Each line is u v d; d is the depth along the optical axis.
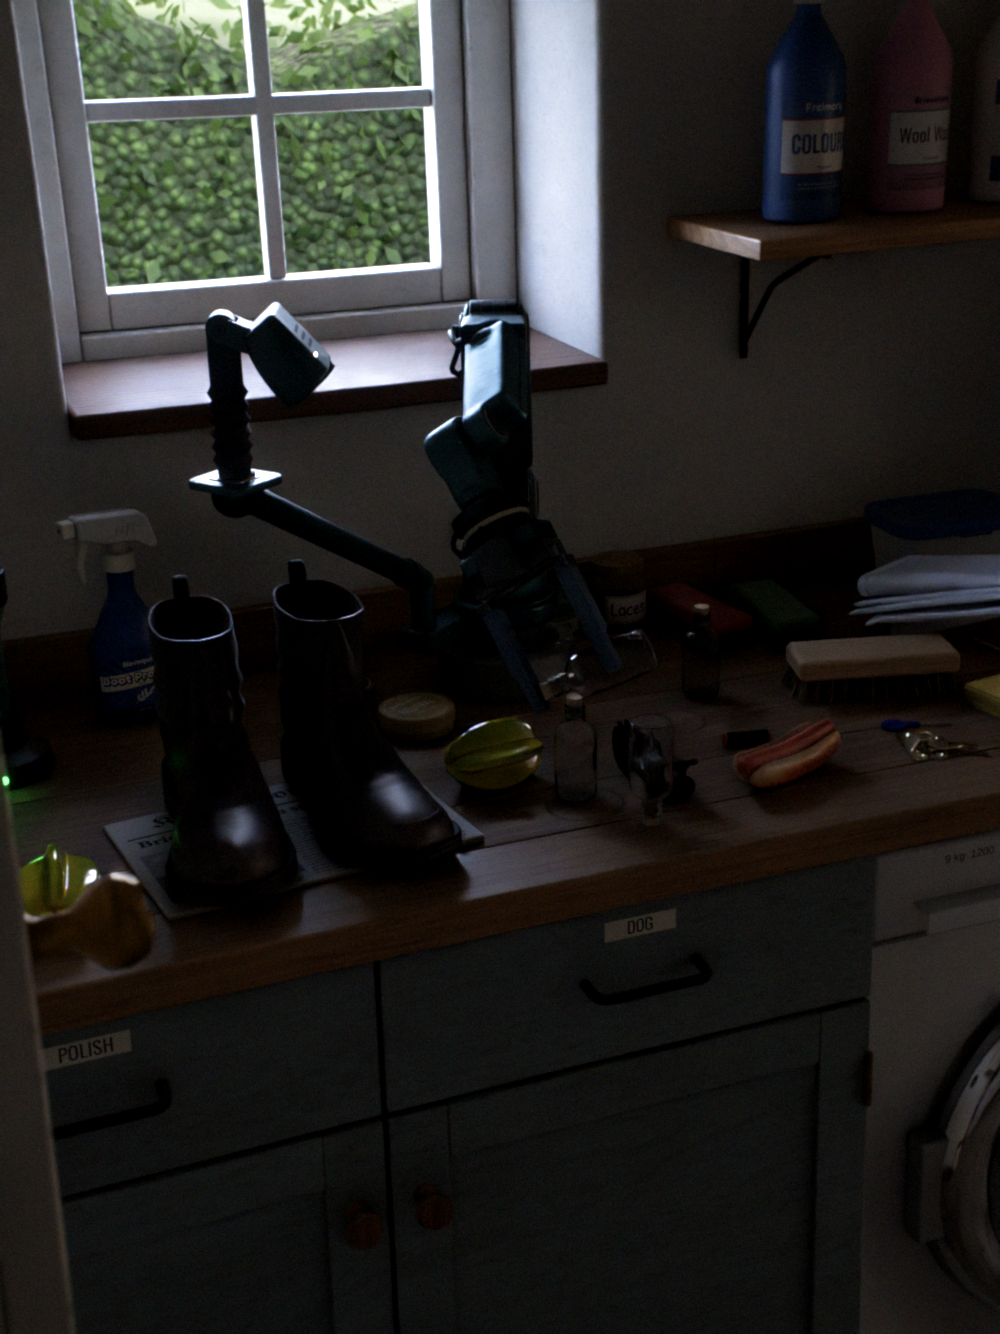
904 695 1.920
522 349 1.668
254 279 2.230
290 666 1.668
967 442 2.329
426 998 1.584
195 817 1.547
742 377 2.180
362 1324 1.673
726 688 1.961
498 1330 1.743
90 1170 1.518
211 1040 1.520
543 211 2.200
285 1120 1.572
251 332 1.505
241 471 1.564
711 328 2.144
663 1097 1.717
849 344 2.219
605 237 2.060
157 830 1.660
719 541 2.222
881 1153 1.883
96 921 0.557
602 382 2.089
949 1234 1.905
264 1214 1.604
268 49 2.141
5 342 1.861
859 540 2.294
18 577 1.943
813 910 1.709
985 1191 1.893
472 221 2.275
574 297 2.152
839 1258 1.867
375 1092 1.596
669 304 2.114
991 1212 1.919
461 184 2.265
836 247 1.915
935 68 1.971
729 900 1.670
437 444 1.592
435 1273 1.685
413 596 1.882
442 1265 1.685
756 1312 1.858
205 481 1.567
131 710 1.903
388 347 2.187
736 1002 1.712
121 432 1.907
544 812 1.686
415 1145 1.630
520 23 2.179
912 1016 1.838
